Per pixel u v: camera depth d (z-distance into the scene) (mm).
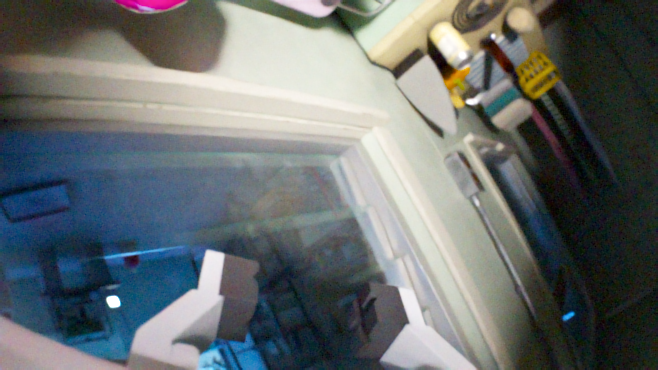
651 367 944
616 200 1764
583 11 1789
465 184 862
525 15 888
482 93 1406
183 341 73
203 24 518
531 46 1234
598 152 1440
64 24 323
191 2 529
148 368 59
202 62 467
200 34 498
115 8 398
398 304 102
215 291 85
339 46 853
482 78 1282
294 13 788
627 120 1692
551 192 2036
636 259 1665
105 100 324
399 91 969
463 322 596
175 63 428
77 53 322
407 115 899
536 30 1124
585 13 1782
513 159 1805
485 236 834
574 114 1513
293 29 730
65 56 308
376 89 852
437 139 964
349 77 780
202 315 77
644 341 1175
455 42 824
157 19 448
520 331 703
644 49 1554
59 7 326
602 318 1723
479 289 662
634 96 1645
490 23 961
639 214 1662
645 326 1289
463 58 818
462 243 716
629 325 1449
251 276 94
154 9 212
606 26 1704
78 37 332
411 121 895
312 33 787
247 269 95
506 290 759
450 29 837
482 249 777
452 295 610
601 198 1828
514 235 1026
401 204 667
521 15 896
